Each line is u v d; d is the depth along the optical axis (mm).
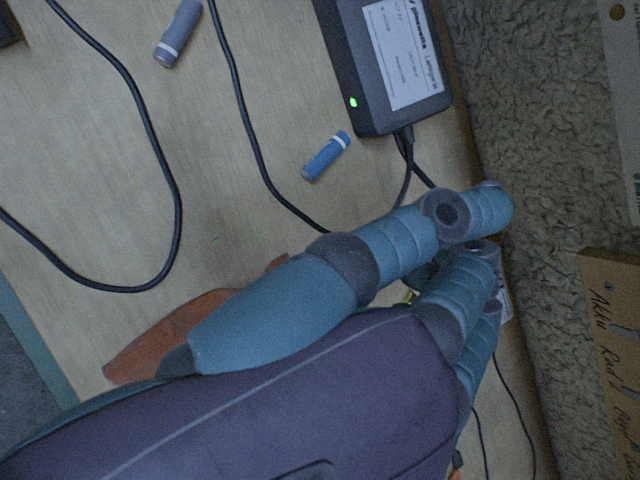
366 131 375
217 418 90
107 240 341
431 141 442
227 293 373
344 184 412
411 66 366
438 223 135
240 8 355
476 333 150
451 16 427
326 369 100
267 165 381
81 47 318
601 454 510
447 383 114
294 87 381
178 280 366
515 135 422
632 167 335
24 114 310
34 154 316
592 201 384
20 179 314
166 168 346
